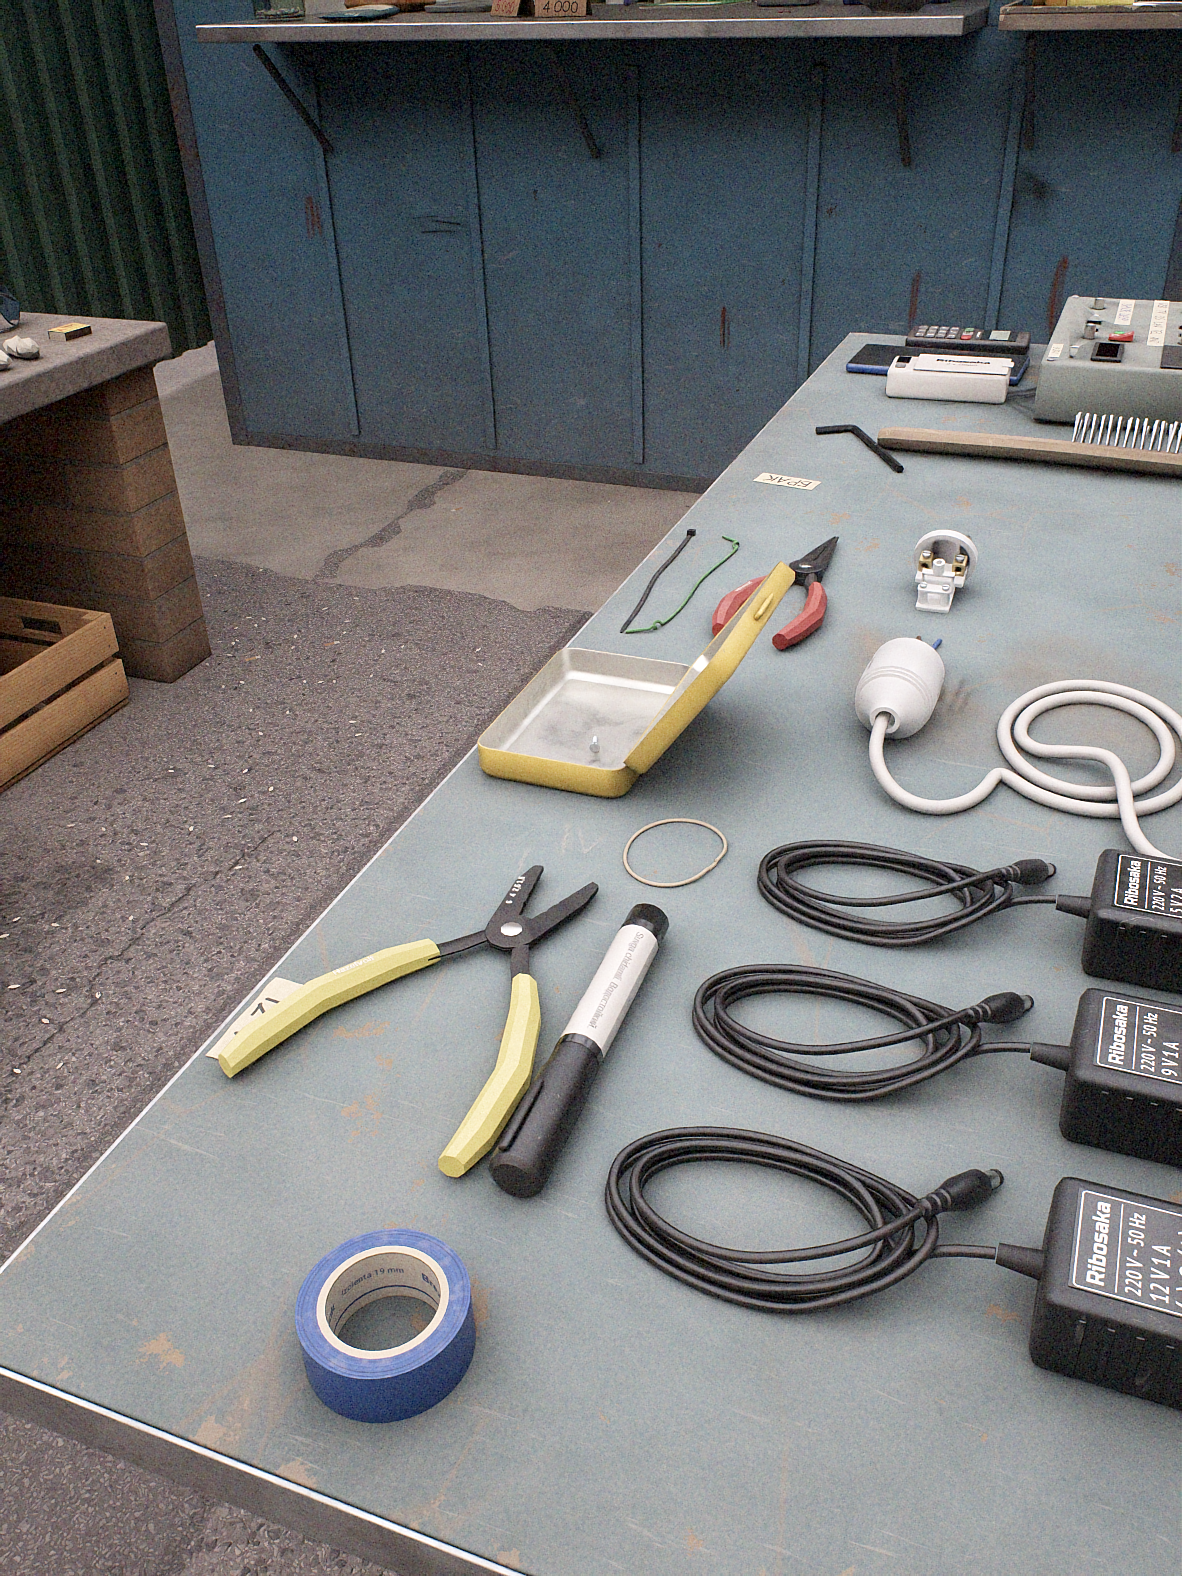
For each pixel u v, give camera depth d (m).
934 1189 0.409
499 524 2.906
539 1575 0.316
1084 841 0.563
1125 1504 0.326
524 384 3.051
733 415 2.907
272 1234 0.402
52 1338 0.374
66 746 2.133
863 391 1.125
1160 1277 0.345
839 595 0.779
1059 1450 0.338
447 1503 0.331
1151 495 0.901
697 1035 0.470
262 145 2.988
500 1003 0.487
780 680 0.692
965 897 0.522
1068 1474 0.333
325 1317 0.355
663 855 0.563
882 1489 0.331
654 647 0.729
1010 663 0.701
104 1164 0.427
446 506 3.009
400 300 3.057
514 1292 0.382
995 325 2.611
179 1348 0.370
